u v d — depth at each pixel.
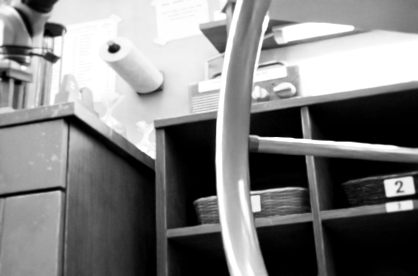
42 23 1.834
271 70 1.924
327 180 1.795
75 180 1.613
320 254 1.620
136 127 2.293
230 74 1.364
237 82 1.362
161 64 2.362
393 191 1.703
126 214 1.788
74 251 1.551
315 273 1.951
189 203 1.899
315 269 1.955
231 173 1.333
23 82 1.846
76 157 1.637
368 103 1.768
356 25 1.505
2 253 1.537
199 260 1.879
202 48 2.344
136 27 2.448
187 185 1.912
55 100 1.714
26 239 1.535
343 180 1.963
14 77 1.806
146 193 1.908
